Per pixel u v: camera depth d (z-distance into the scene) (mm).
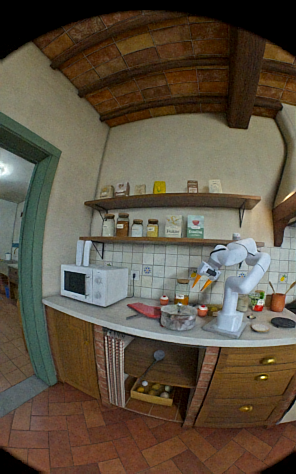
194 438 541
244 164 1139
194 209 1283
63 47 380
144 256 1393
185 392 982
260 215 1102
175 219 1189
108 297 1045
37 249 959
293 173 734
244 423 507
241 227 1157
